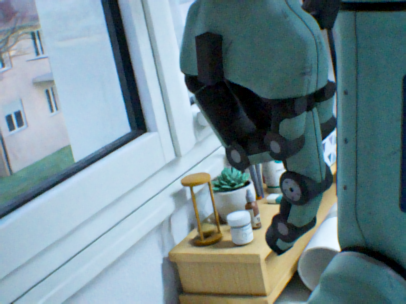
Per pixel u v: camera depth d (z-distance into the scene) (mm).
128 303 1196
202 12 460
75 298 1072
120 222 1191
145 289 1245
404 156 547
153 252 1275
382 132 544
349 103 555
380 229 564
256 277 1233
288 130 451
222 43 448
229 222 1240
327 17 507
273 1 437
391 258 581
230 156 500
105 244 1106
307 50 433
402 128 542
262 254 1209
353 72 546
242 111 499
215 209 1288
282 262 1359
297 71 436
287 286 1399
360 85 543
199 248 1276
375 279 569
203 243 1278
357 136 555
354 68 544
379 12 520
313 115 463
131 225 1167
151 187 1289
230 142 493
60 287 984
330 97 467
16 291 966
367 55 533
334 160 1598
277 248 529
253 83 451
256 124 512
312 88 448
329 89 462
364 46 533
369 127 546
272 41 434
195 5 483
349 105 555
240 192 1338
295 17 437
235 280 1255
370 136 547
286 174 482
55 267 1042
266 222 1332
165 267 1308
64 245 1064
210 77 453
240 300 1252
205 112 501
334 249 1273
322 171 479
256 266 1226
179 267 1301
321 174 479
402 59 529
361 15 527
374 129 544
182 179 1273
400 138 544
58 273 1027
